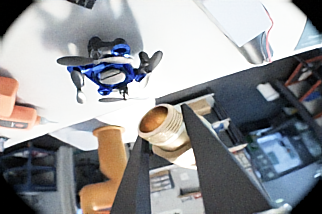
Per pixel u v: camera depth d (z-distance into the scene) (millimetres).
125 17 111
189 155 102
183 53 161
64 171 2285
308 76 1956
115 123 569
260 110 3365
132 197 82
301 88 1972
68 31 109
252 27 101
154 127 124
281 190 3383
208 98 1851
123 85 145
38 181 2263
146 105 501
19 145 2116
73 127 520
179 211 1619
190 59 172
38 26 98
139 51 145
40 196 2110
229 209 50
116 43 111
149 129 119
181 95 1908
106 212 399
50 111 196
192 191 1703
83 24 108
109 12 105
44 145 2327
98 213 392
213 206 55
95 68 119
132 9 107
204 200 58
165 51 153
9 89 120
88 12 100
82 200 409
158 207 1695
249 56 151
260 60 155
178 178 1818
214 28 139
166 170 1748
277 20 142
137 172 93
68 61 96
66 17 99
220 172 63
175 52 157
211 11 84
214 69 199
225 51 172
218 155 69
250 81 2000
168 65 172
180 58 167
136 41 134
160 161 1980
